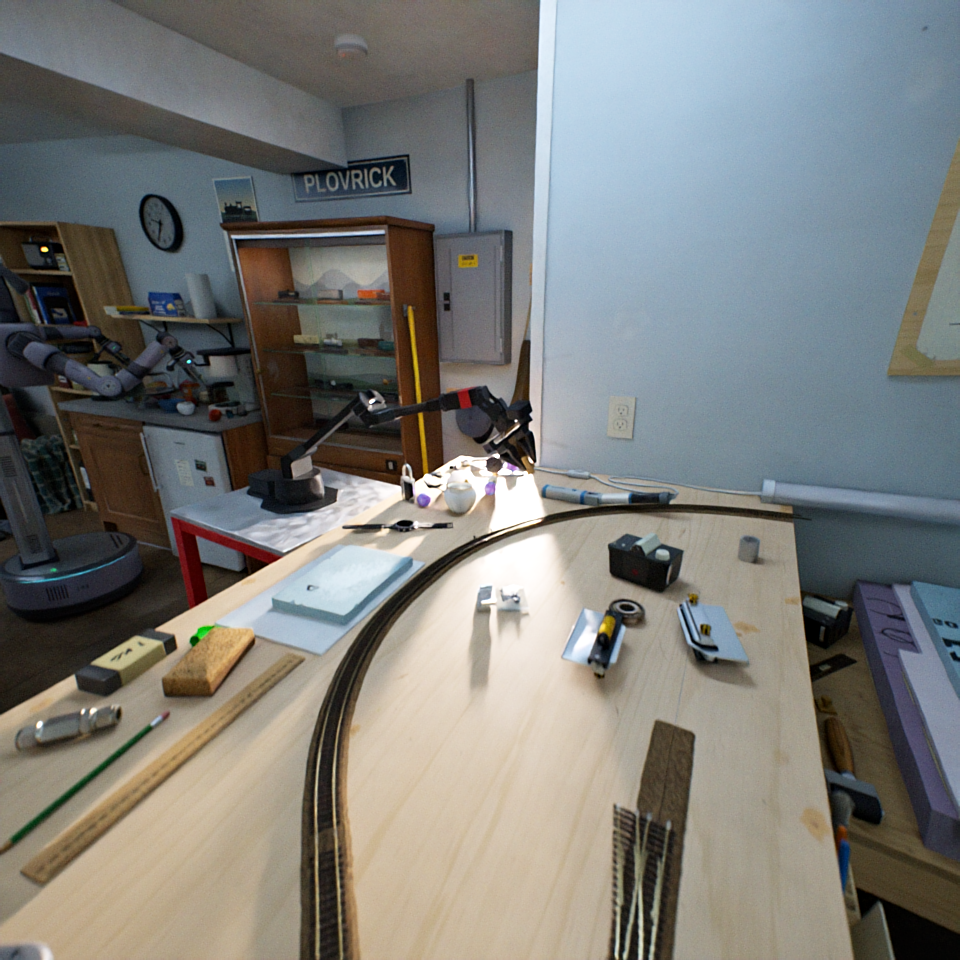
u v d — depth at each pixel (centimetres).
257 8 181.4
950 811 80.5
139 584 317.9
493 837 55.4
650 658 79.6
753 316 129.5
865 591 130.6
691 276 132.5
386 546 115.0
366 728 68.3
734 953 47.5
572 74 132.4
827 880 52.9
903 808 87.8
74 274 345.4
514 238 248.1
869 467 128.9
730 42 119.1
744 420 136.4
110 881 54.3
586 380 150.4
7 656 263.7
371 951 47.6
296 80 236.6
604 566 105.0
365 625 87.6
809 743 66.5
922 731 93.0
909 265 116.6
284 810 59.0
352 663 78.6
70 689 78.5
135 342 377.3
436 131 250.8
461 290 256.4
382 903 50.6
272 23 190.2
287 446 301.1
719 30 119.4
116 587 296.3
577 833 55.8
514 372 266.6
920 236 114.9
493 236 242.4
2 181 391.1
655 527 121.5
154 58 194.2
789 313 126.5
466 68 223.5
